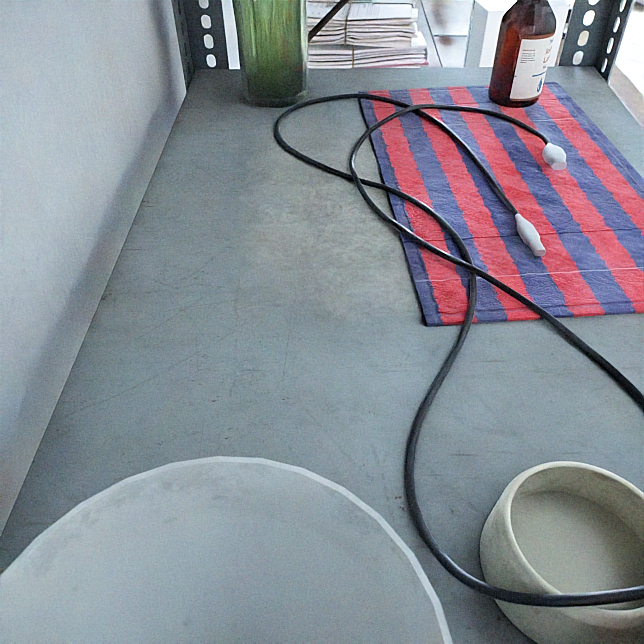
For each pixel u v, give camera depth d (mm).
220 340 352
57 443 302
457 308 365
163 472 203
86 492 282
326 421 309
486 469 288
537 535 259
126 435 305
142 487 202
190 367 337
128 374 334
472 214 437
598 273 387
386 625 195
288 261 405
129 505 204
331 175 484
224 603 225
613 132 529
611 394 320
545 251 394
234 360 341
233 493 213
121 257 410
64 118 390
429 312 363
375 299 376
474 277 379
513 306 366
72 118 402
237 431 306
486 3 1163
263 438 302
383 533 187
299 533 215
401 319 363
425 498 277
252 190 469
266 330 358
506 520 236
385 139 520
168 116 636
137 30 535
